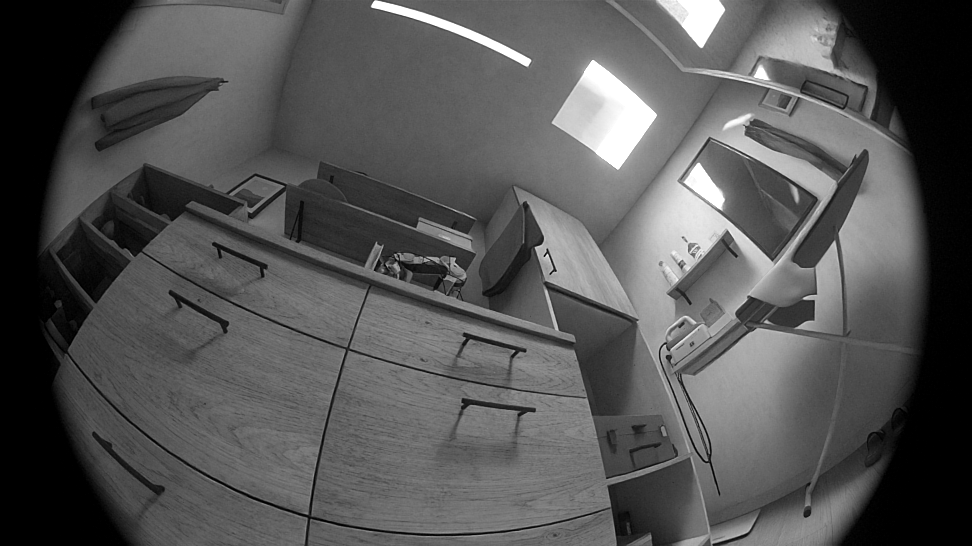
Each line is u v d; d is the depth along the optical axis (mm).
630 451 628
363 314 506
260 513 168
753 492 509
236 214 644
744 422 764
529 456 440
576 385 644
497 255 1358
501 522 317
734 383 915
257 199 1134
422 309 595
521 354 639
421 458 357
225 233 426
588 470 459
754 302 680
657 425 775
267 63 952
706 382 1080
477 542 276
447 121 1658
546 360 663
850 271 392
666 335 1193
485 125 1690
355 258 1243
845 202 333
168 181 520
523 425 490
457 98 1548
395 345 494
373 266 710
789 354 664
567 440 503
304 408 320
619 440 653
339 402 359
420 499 304
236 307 352
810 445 362
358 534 220
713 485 732
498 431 457
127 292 187
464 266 1305
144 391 145
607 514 381
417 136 1717
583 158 1855
